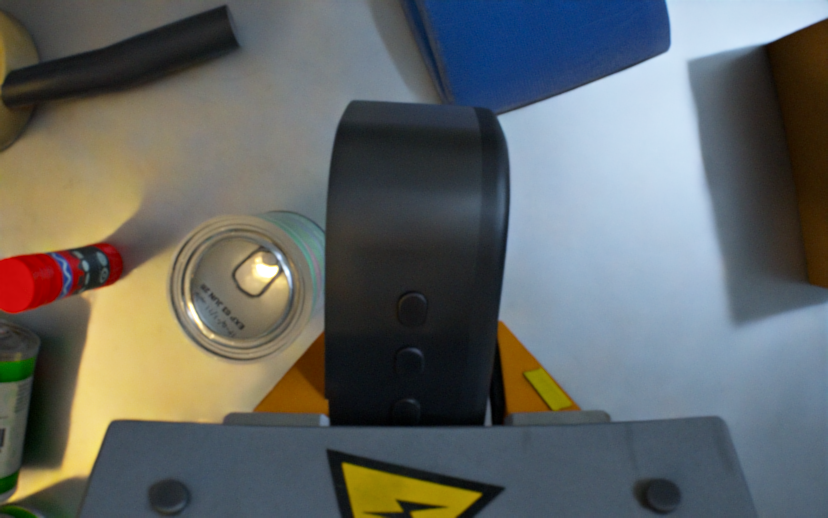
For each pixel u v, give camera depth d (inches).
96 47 17.06
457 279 5.33
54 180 17.31
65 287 14.36
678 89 16.91
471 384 5.69
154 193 17.30
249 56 17.03
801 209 16.87
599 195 17.13
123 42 15.61
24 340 16.94
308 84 17.06
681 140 17.00
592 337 17.38
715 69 16.86
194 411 17.67
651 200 17.12
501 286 5.41
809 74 15.02
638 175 17.08
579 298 17.31
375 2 16.89
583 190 17.13
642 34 15.36
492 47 15.21
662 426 4.48
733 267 17.20
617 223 17.17
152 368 17.61
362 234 5.23
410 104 6.40
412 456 4.37
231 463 4.32
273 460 4.35
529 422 5.43
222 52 16.21
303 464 4.32
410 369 5.61
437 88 16.90
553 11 14.88
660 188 17.09
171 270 13.05
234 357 13.28
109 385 17.67
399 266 5.31
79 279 14.99
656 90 16.93
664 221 17.15
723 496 4.01
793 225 17.10
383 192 5.21
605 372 17.43
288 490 4.17
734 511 3.91
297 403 5.75
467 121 5.81
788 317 17.26
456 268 5.30
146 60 15.54
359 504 4.08
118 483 4.17
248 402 17.63
